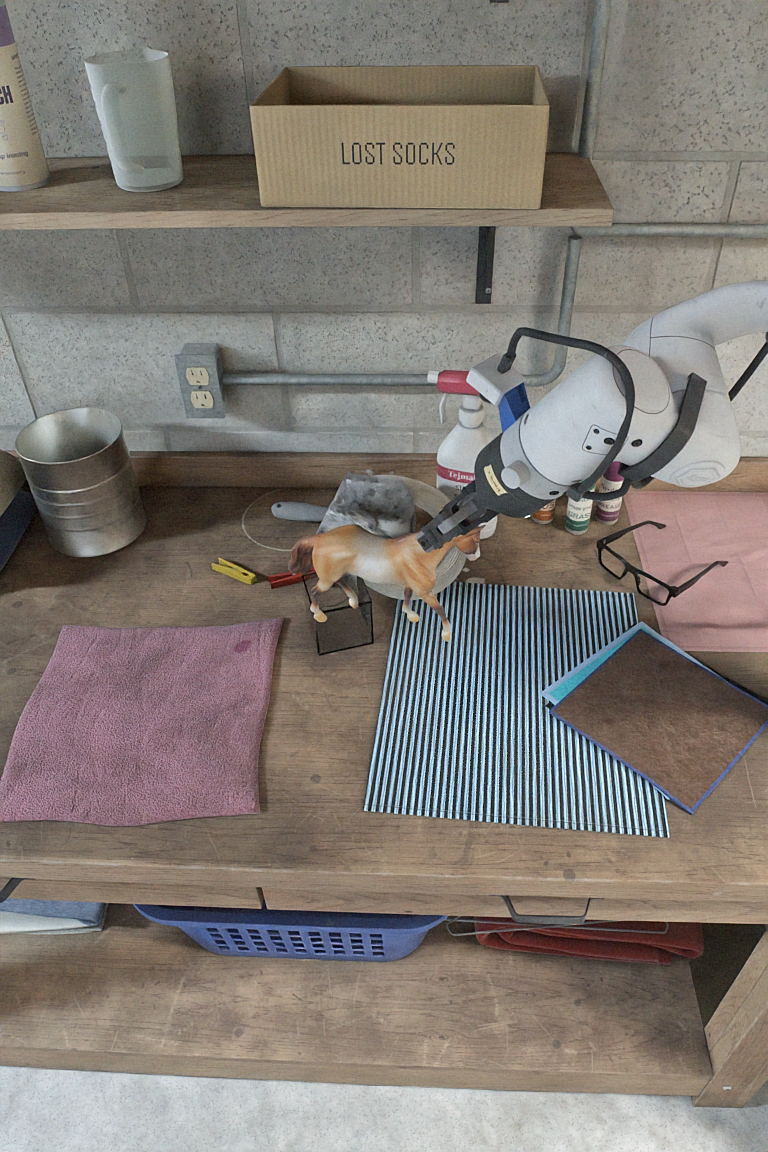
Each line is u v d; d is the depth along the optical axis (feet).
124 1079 4.862
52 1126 4.679
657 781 3.032
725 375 4.042
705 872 2.790
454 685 3.423
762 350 2.254
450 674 3.469
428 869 2.820
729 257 3.659
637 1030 4.533
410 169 2.801
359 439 4.376
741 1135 4.583
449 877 2.804
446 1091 4.789
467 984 4.741
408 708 3.337
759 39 3.106
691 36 3.112
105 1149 4.591
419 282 3.809
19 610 3.823
